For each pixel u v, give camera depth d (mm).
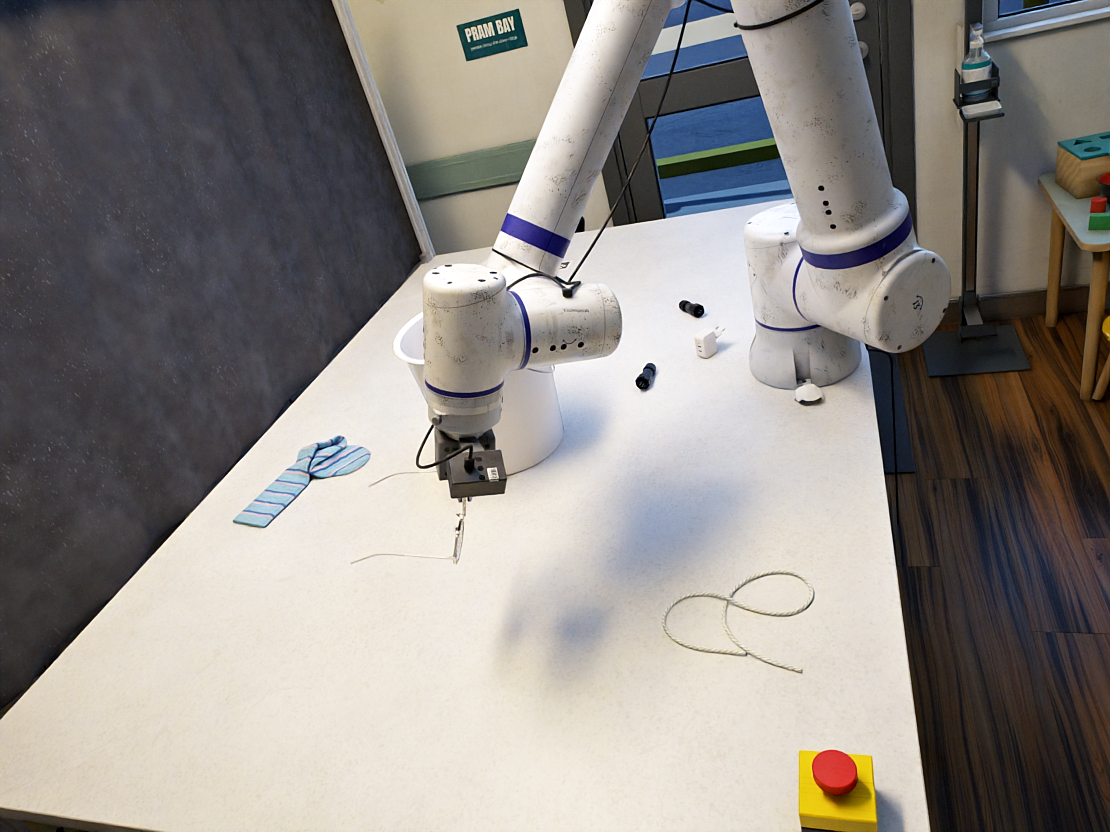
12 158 1322
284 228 1972
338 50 2247
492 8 2714
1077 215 2226
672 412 1456
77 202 1424
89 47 1474
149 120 1598
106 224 1480
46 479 1325
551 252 1087
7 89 1318
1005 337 2715
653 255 2119
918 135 2580
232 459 1731
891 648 919
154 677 1212
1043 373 2511
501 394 996
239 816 959
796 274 1276
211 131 1743
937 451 2334
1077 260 2662
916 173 2646
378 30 2863
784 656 948
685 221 2272
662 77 2698
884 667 901
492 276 930
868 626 953
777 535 1121
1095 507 2006
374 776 956
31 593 1301
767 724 879
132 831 994
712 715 907
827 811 730
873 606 976
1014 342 2677
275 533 1461
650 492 1276
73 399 1400
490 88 2871
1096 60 2339
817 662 929
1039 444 2248
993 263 2741
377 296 2343
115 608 1393
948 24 2388
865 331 1178
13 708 1237
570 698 978
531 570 1194
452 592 1198
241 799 979
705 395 1475
